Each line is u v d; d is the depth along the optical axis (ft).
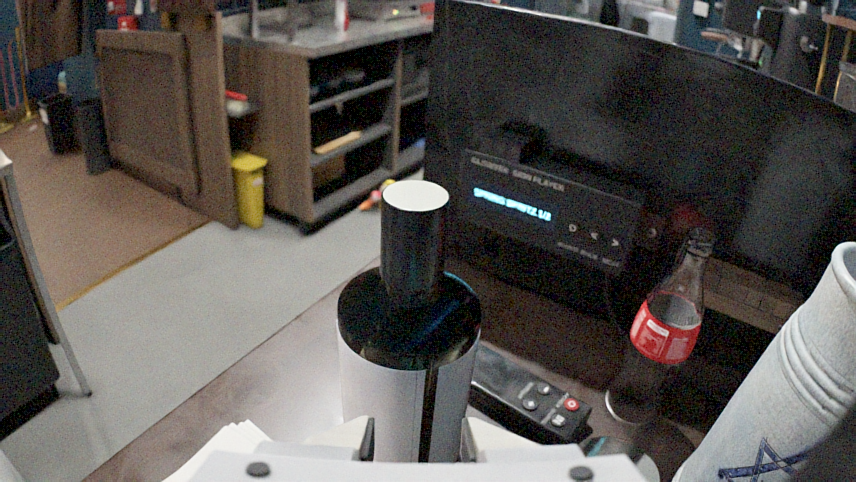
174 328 6.079
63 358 5.285
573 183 1.433
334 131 8.507
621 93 1.363
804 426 0.691
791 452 0.709
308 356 1.465
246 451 1.143
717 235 1.368
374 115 9.092
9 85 12.283
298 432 1.232
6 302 3.783
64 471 3.969
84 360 5.340
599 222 1.436
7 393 3.956
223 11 7.181
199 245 7.692
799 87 1.082
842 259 0.705
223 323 6.271
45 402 4.641
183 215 8.416
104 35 7.962
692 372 1.485
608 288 1.560
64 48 8.590
